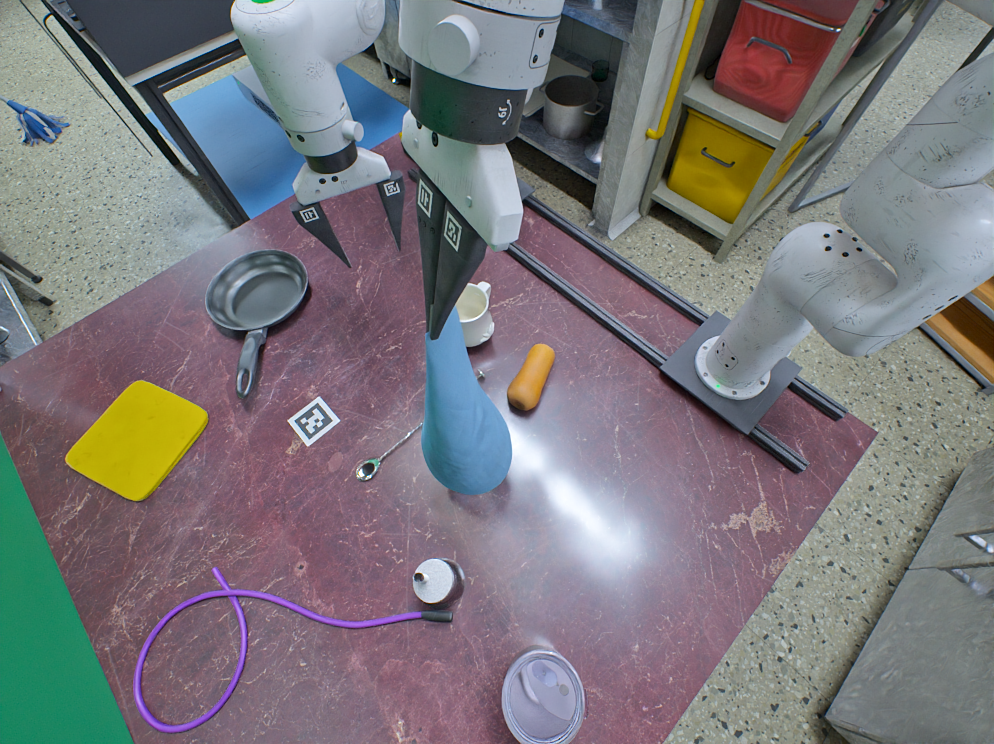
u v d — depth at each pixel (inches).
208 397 33.02
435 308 13.66
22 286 71.26
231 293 37.13
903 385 63.68
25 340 60.58
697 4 49.13
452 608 26.03
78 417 32.62
